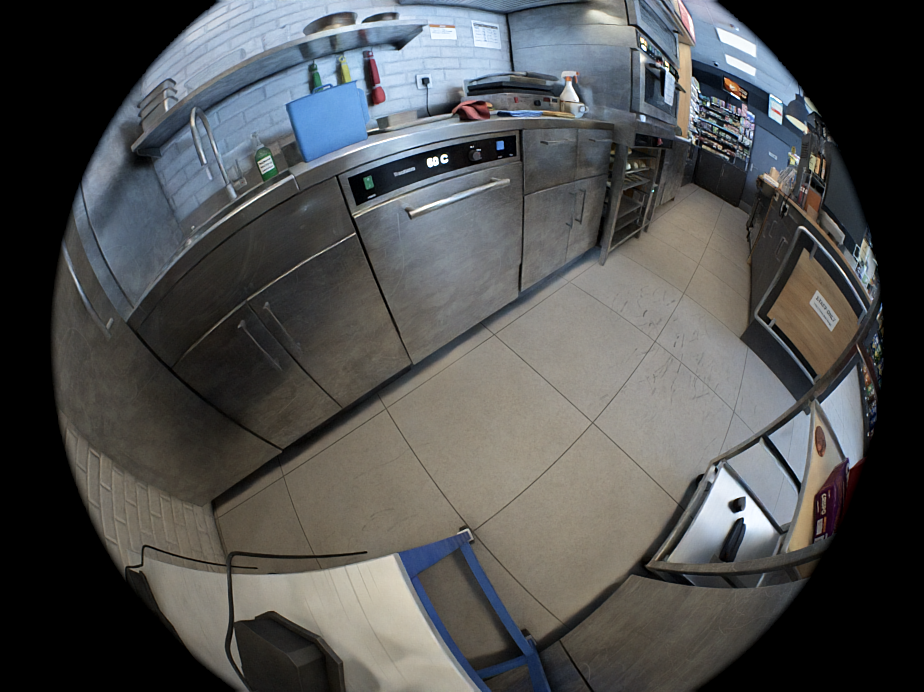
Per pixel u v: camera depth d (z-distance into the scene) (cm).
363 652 9.0
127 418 23.8
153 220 33.6
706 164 266.0
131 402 25.3
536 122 64.5
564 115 73.8
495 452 88.4
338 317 68.1
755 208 155.8
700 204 241.2
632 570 51.1
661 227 185.5
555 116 74.5
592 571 55.1
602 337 115.1
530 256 108.1
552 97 86.5
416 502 78.7
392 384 111.3
